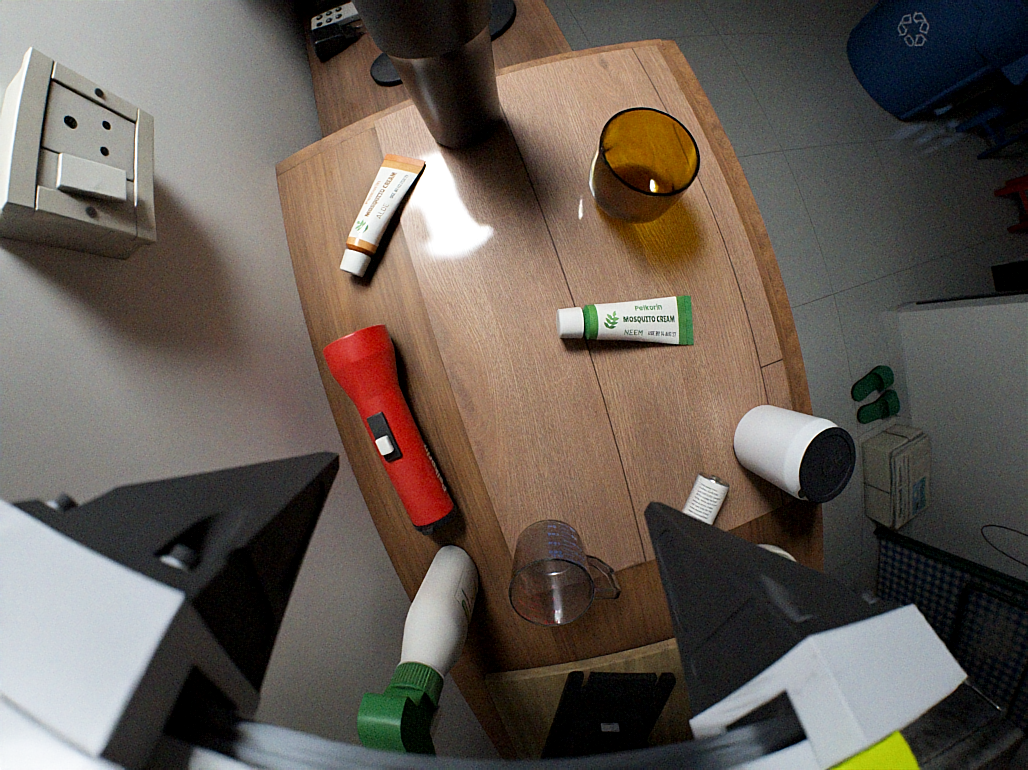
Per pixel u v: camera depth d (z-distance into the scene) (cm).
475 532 35.5
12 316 8.1
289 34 40.6
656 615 35.3
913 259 109.9
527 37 42.1
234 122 26.8
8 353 7.8
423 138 32.5
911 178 106.2
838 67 104.2
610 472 34.0
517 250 32.9
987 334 66.7
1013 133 93.1
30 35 6.6
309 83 46.4
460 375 34.1
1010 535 61.0
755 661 5.2
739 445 31.1
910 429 105.6
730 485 33.4
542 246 32.8
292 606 20.9
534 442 34.2
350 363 28.6
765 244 31.9
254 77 30.6
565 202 32.3
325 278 34.4
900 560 105.0
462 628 26.7
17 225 7.6
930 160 103.9
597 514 34.4
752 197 31.6
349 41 43.4
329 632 23.1
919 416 103.4
